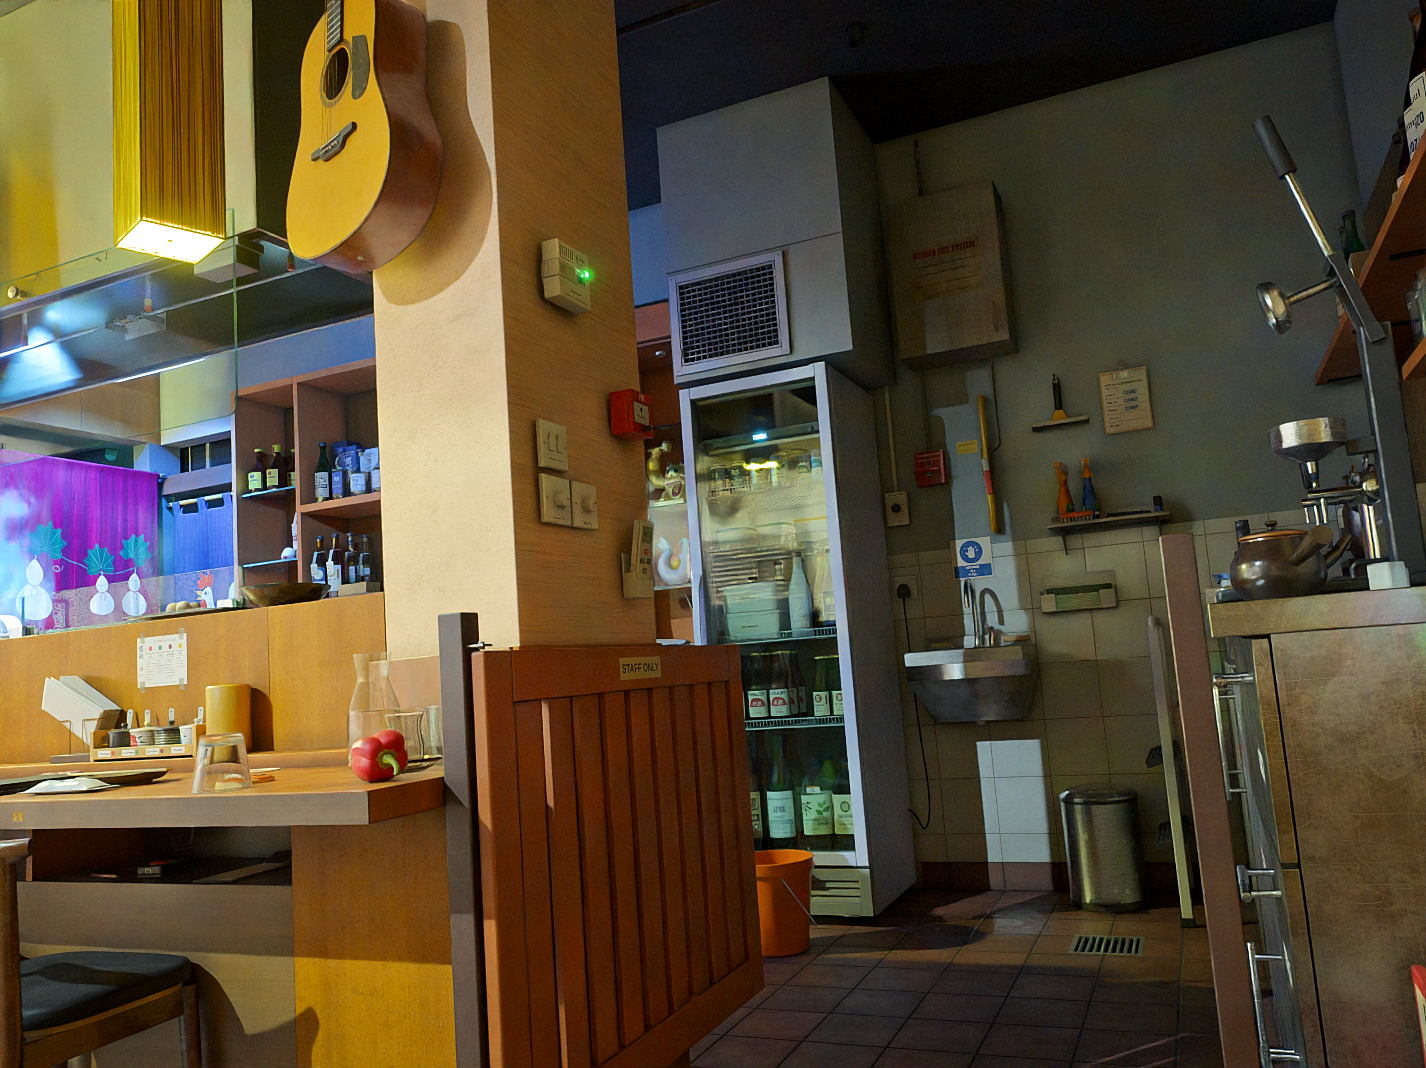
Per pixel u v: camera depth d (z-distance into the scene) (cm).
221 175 243.9
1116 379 381.3
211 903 189.1
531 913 162.3
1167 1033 235.0
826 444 362.4
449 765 157.8
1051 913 347.1
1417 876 113.0
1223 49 377.1
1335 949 115.4
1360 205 356.1
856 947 323.7
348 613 214.0
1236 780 357.6
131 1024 174.5
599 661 187.8
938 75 380.2
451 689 158.7
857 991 280.9
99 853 222.2
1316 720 117.9
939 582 403.4
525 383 191.0
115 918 198.6
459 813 156.4
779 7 333.9
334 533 512.7
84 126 291.2
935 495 406.6
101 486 543.2
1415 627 114.8
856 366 385.3
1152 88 386.1
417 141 187.2
